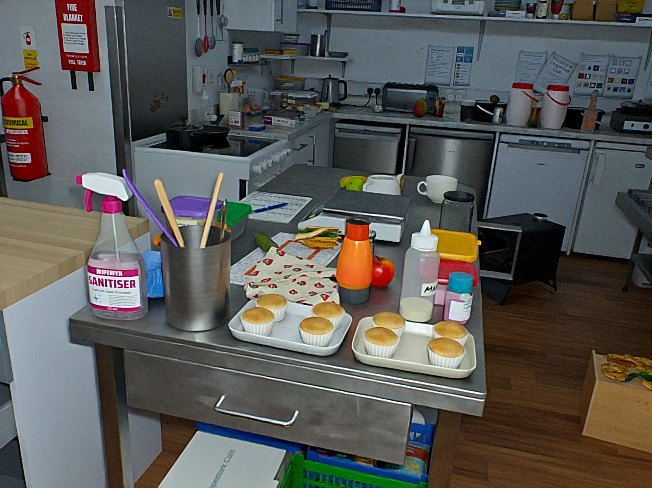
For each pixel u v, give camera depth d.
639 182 3.809
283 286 1.179
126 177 0.959
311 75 4.706
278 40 4.564
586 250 4.043
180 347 1.000
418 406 1.908
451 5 4.035
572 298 3.414
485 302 3.297
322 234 1.425
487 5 4.214
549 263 3.365
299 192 1.968
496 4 4.041
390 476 1.434
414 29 4.394
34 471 1.370
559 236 3.326
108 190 0.974
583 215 3.971
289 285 1.195
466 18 4.026
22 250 1.414
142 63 2.673
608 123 4.265
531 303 3.317
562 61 4.199
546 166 3.904
